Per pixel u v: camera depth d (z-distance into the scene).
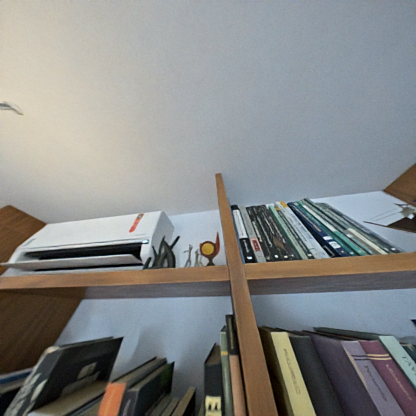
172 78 0.367
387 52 0.330
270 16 0.290
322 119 0.445
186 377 0.330
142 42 0.317
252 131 0.474
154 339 0.398
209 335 0.384
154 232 0.525
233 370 0.173
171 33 0.308
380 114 0.434
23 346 0.362
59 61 0.340
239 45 0.322
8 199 0.738
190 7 0.281
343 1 0.275
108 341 0.303
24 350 0.363
